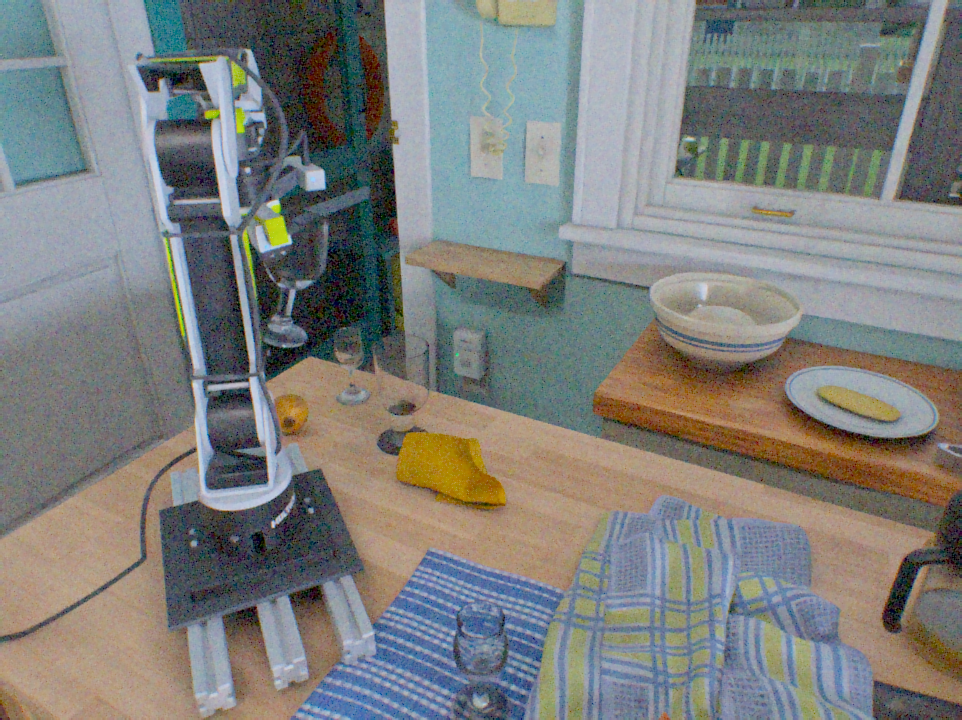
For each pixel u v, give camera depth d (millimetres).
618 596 672
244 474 671
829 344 1176
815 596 649
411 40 1308
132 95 1852
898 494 876
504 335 1503
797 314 1020
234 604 658
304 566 698
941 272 1054
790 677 594
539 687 589
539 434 987
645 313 1319
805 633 646
